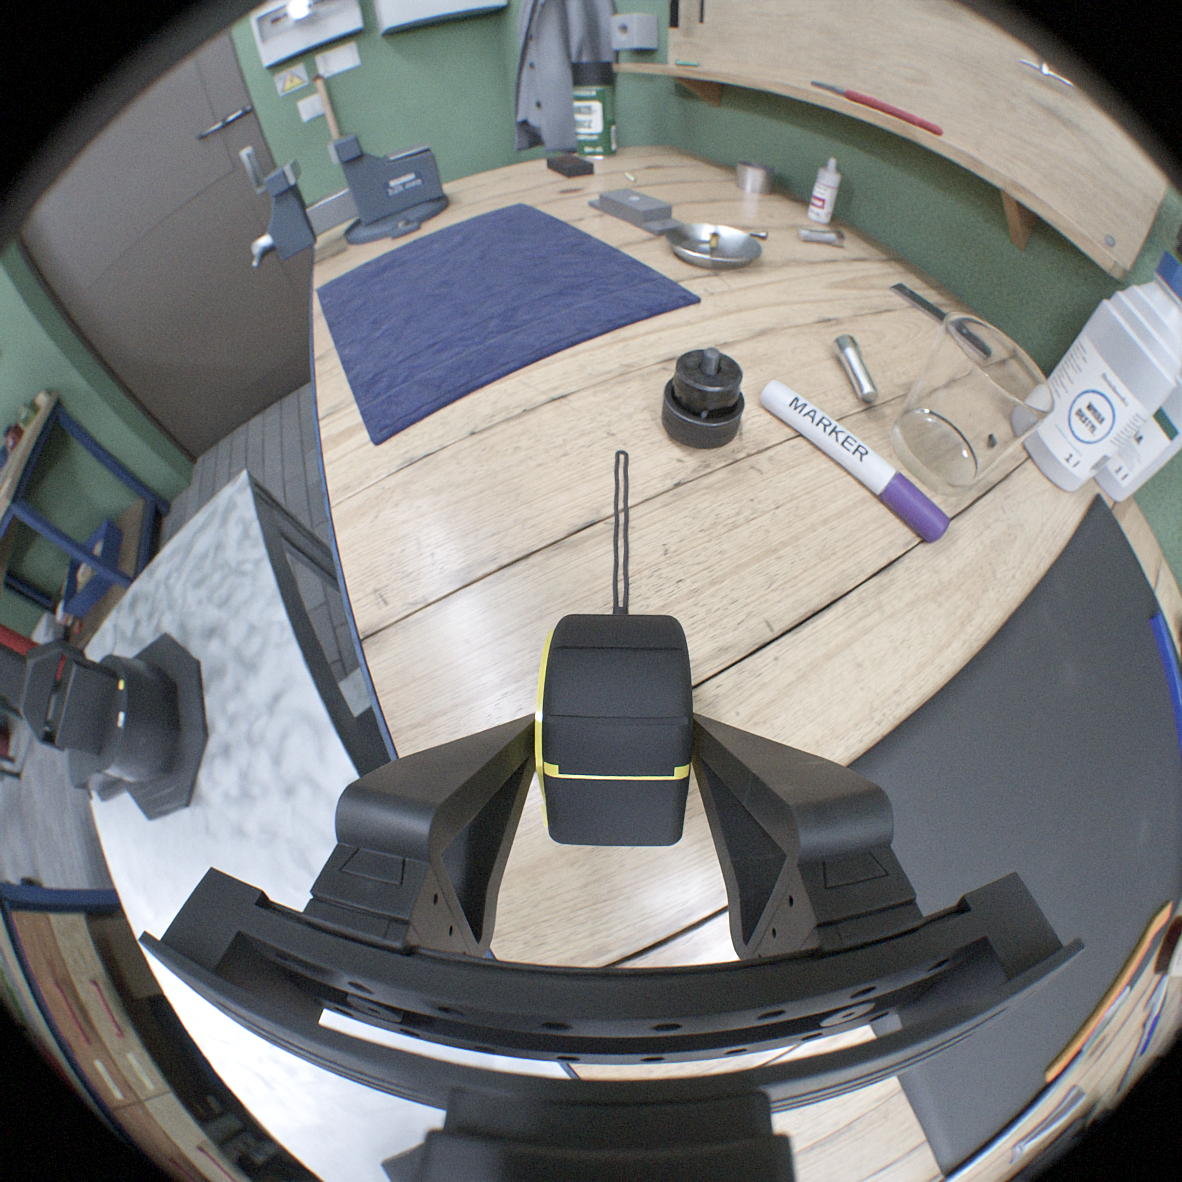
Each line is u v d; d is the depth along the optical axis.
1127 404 0.130
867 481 0.218
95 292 0.560
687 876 0.160
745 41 0.244
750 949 0.074
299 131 0.593
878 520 0.218
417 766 0.083
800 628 0.198
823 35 0.164
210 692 0.332
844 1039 0.118
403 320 0.302
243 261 0.959
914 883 0.144
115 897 0.478
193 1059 0.403
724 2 0.187
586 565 0.214
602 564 0.214
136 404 1.053
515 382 0.266
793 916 0.058
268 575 0.378
